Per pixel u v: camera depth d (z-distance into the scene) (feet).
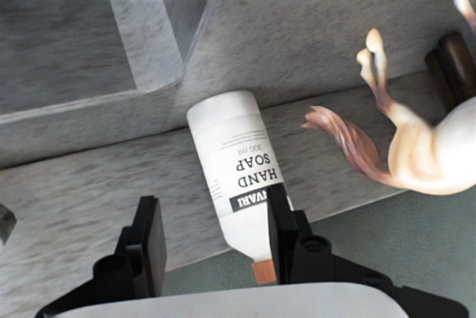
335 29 1.034
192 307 0.394
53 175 1.276
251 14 0.828
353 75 1.476
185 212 1.349
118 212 1.298
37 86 0.981
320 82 1.428
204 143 1.205
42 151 1.209
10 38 0.991
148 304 0.406
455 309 0.439
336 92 1.602
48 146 1.185
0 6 1.003
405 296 0.461
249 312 0.379
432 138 1.018
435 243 1.635
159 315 0.387
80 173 1.297
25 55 0.991
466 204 1.714
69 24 1.035
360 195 1.524
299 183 1.474
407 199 1.650
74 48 1.024
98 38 1.045
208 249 1.340
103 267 0.504
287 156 1.487
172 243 1.317
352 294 0.398
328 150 1.535
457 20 1.265
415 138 1.039
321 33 1.029
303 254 0.495
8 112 0.951
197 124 1.218
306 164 1.499
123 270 0.493
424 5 1.070
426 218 1.651
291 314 0.374
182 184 1.368
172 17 0.975
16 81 0.972
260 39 0.949
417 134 1.036
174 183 1.362
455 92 1.394
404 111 1.073
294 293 0.403
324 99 1.581
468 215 1.704
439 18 1.198
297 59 1.146
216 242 1.352
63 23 1.032
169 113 1.245
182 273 1.370
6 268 1.187
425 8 1.092
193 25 0.864
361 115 1.606
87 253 1.249
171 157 1.380
